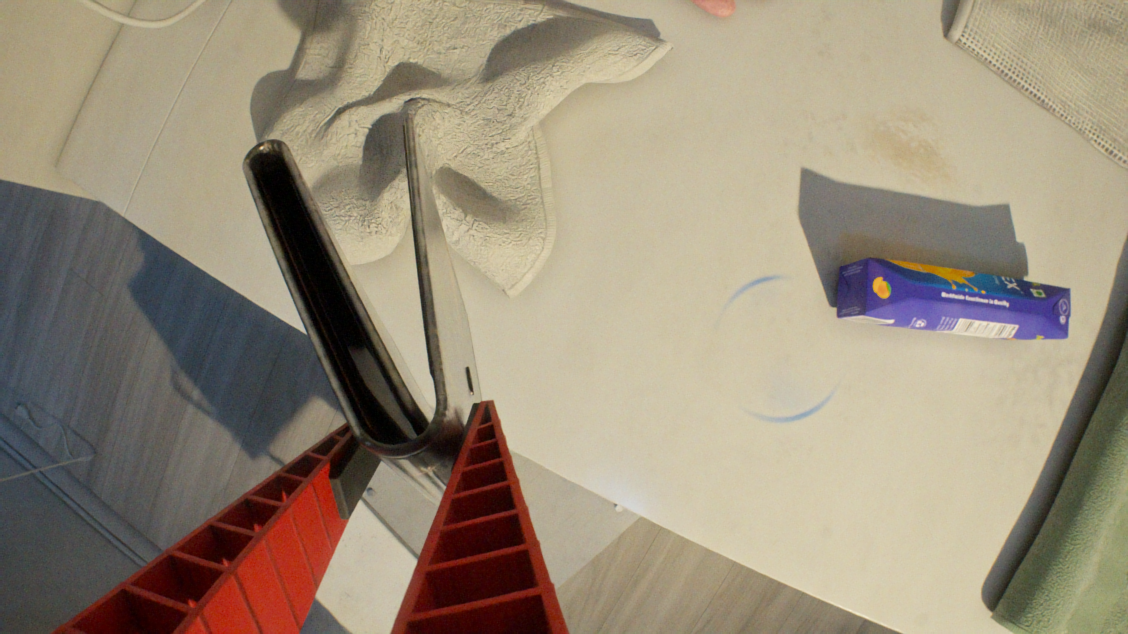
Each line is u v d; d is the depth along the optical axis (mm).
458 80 373
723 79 375
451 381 115
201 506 1332
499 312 383
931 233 368
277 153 130
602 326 380
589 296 380
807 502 374
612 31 361
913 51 368
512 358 383
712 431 377
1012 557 365
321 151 358
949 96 367
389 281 387
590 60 349
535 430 382
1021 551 365
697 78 376
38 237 1359
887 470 371
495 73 364
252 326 1320
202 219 394
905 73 368
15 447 1288
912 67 368
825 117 372
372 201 344
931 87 367
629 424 379
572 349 381
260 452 1321
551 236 368
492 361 384
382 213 342
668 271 378
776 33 373
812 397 373
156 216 396
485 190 372
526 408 383
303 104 363
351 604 536
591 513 1270
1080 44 352
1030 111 363
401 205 347
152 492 1340
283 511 87
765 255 375
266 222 117
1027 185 364
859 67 370
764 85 374
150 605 62
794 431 374
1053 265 363
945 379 368
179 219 395
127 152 398
